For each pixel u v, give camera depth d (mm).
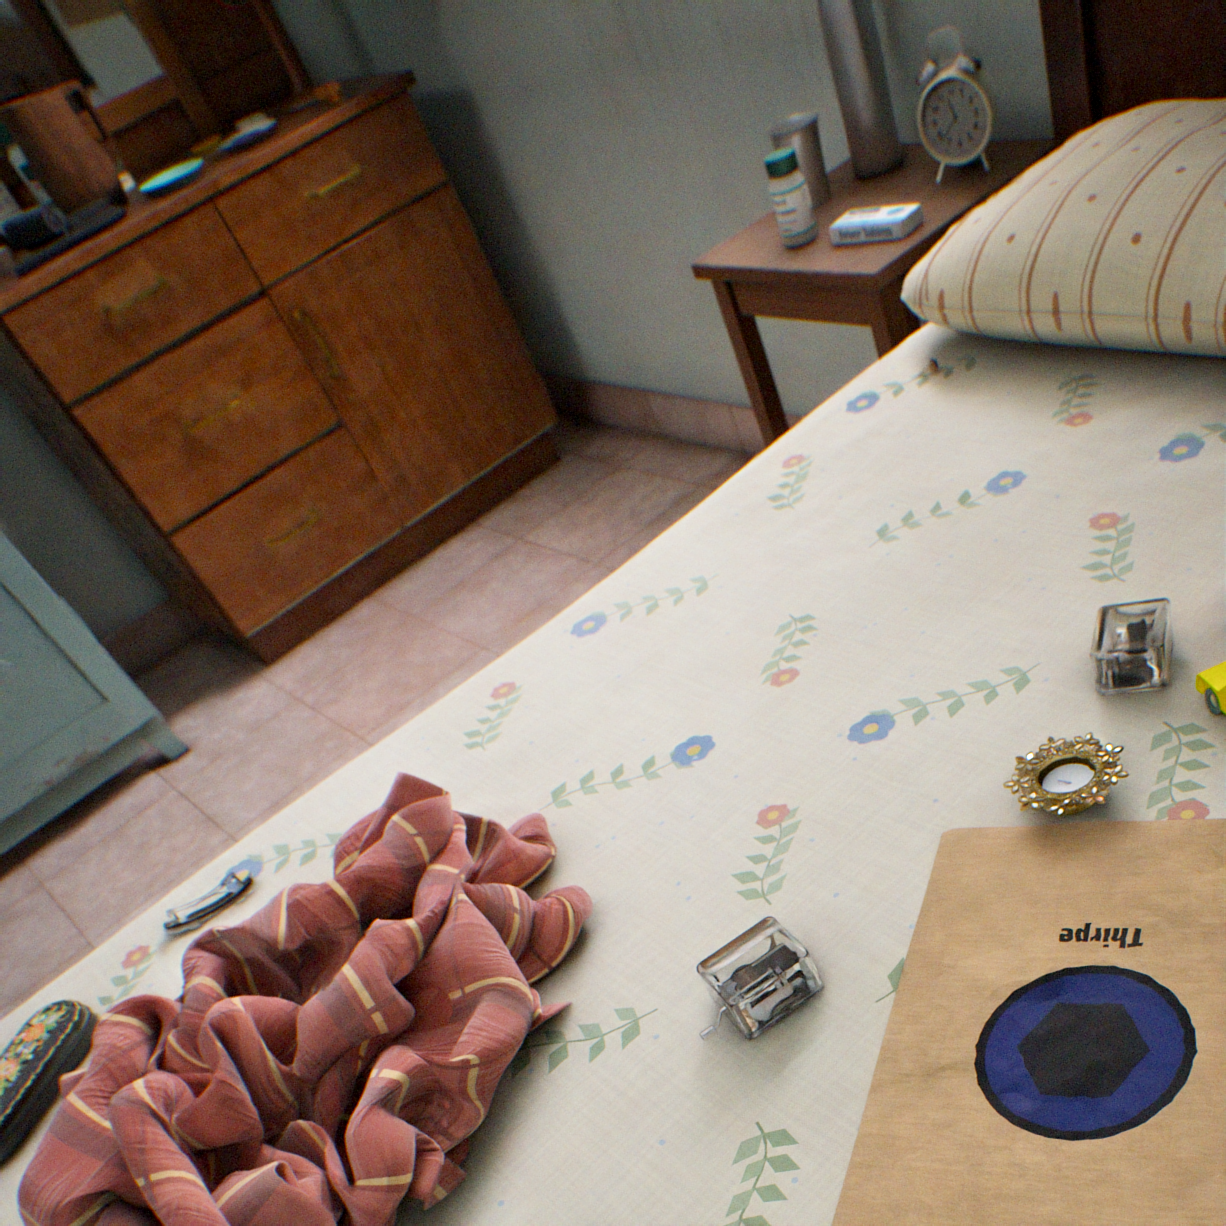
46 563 2515
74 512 2510
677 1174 714
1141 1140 636
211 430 2242
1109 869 763
